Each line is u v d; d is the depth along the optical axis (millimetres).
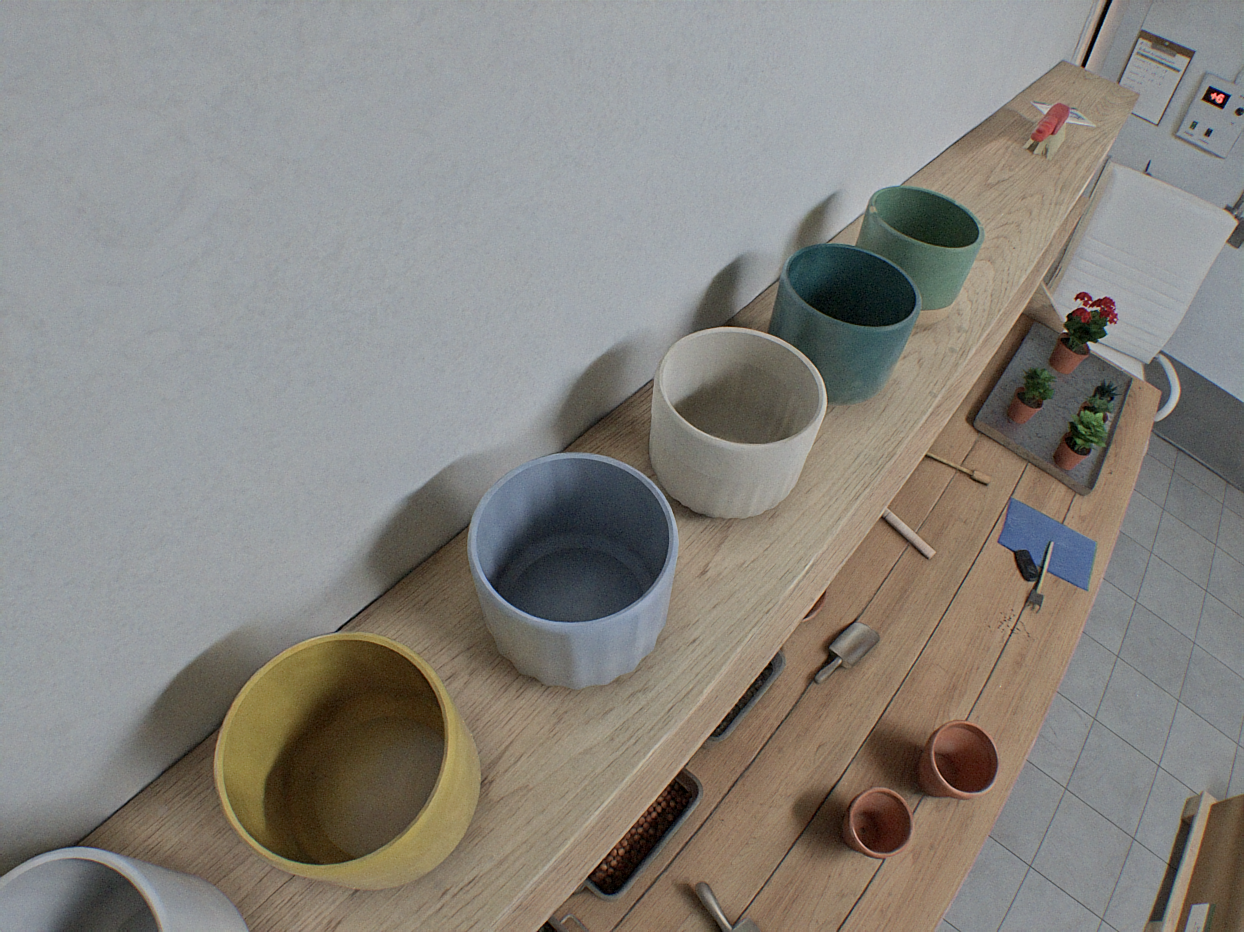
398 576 477
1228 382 2430
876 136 714
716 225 548
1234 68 1850
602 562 482
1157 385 2698
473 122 307
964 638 1237
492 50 289
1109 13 2034
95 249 207
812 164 625
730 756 1096
